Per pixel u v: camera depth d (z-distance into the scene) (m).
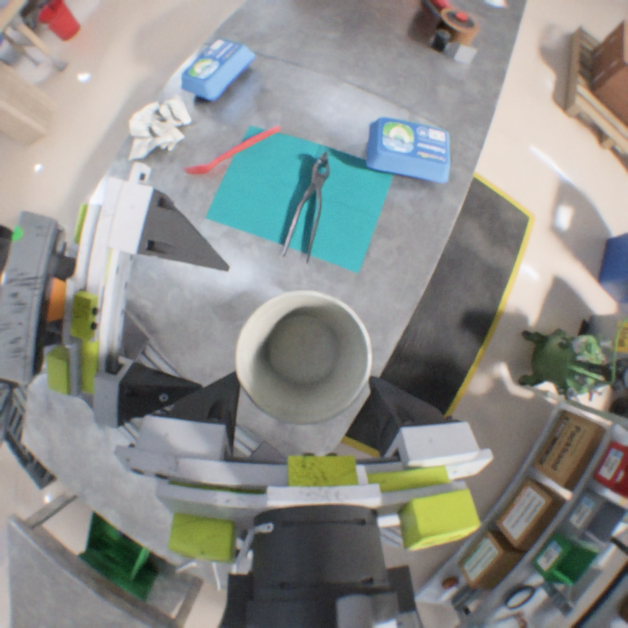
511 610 0.751
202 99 0.531
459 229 1.285
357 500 0.101
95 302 0.160
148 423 0.128
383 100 0.517
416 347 1.289
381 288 0.515
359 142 0.518
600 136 1.239
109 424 0.185
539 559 0.726
